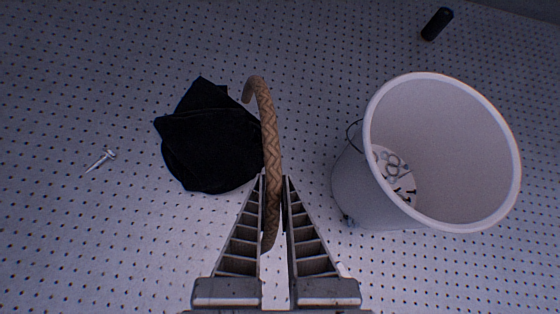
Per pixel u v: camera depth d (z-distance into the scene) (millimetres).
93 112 700
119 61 753
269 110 194
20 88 690
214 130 671
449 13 874
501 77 948
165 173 681
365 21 932
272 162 186
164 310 603
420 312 670
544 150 880
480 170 589
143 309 587
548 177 850
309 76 831
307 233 163
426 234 734
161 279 609
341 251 687
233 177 667
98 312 573
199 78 752
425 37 939
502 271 734
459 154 639
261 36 849
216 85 758
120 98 722
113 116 704
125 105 718
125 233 627
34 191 624
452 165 658
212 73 785
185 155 650
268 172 187
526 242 771
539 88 960
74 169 652
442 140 665
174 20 820
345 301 123
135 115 714
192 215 660
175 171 681
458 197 618
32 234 598
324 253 150
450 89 574
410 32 948
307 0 922
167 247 631
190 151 653
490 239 757
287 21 882
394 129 719
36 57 721
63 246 600
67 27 761
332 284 128
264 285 637
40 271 580
